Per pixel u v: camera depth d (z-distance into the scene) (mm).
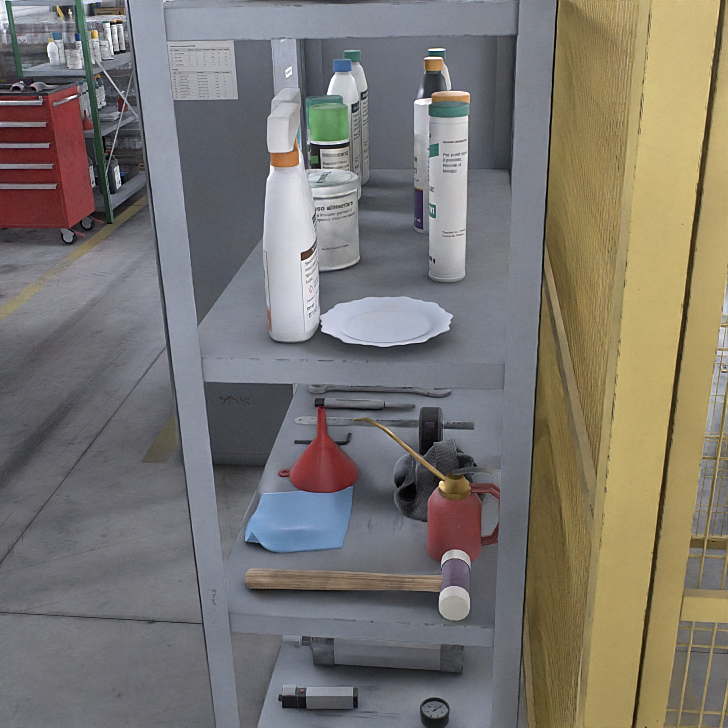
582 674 985
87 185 6196
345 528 1406
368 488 1509
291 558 1343
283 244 1063
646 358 799
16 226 5972
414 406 1750
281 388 3270
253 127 2904
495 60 2030
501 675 1221
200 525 1178
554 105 1854
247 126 2905
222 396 3310
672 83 706
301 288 1086
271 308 1101
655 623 927
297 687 1608
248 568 1324
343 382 1077
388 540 1377
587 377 1252
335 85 1630
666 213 747
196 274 3130
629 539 875
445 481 1300
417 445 1632
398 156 2140
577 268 1396
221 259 3097
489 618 1213
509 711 1244
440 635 1211
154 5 925
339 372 1072
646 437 830
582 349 1307
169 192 1002
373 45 2046
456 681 1650
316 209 1315
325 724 1568
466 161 1244
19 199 5894
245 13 922
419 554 1343
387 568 1316
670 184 737
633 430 829
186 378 1093
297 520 1430
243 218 3030
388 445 1635
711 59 696
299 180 1060
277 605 1249
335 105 1443
